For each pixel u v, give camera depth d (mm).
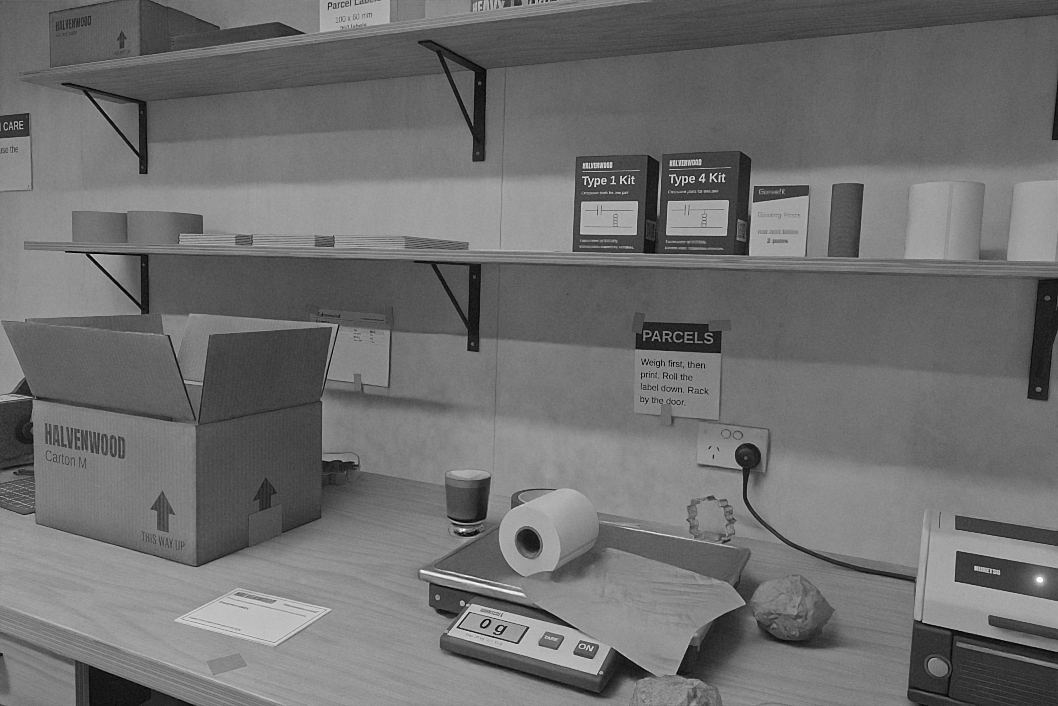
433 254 1239
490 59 1373
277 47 1348
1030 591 746
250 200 1720
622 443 1378
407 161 1534
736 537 1288
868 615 1001
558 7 1118
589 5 1097
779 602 901
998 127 1099
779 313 1246
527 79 1409
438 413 1543
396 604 985
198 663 823
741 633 937
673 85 1295
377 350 1591
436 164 1505
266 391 1168
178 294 1839
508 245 1450
